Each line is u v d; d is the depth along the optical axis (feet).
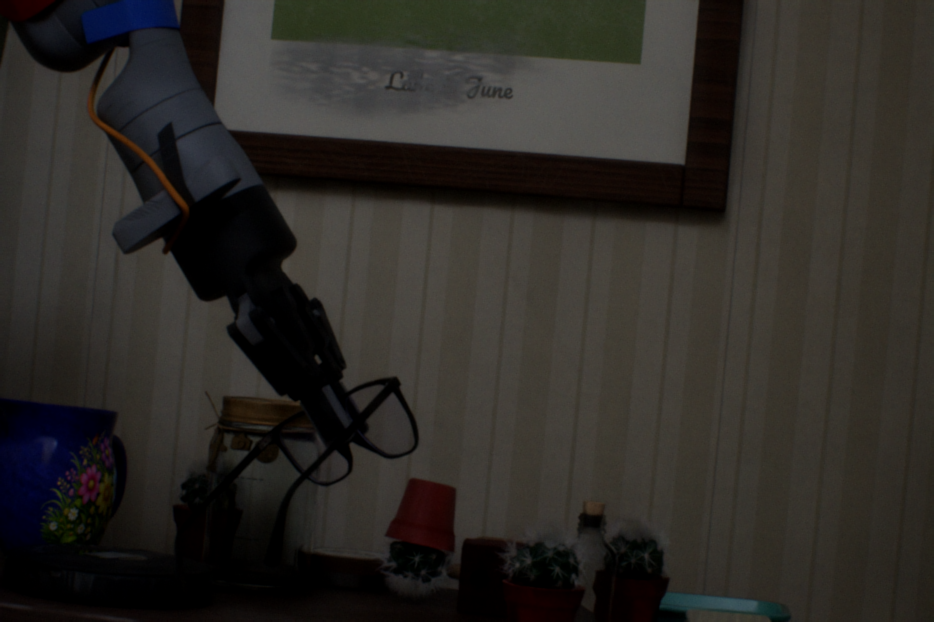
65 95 6.539
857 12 6.130
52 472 5.833
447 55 6.291
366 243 6.368
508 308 6.292
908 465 6.086
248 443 5.779
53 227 6.538
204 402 6.446
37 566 5.330
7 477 5.854
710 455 6.184
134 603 5.284
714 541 6.178
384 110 6.324
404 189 6.351
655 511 6.209
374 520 6.351
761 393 6.162
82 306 6.518
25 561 5.336
